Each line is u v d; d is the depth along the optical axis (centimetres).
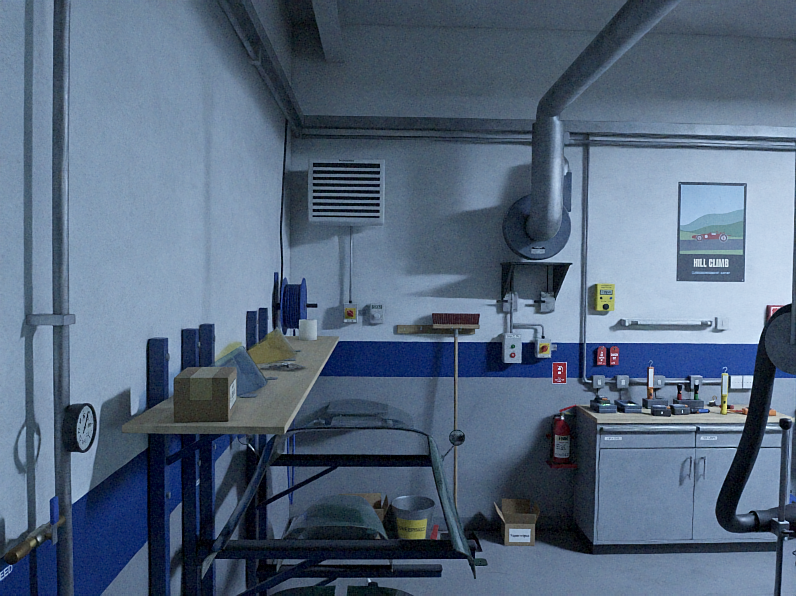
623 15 261.0
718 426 416.6
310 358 258.3
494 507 459.6
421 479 457.3
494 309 455.0
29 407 111.5
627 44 276.5
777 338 241.2
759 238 459.3
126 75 153.4
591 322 457.4
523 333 456.2
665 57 453.0
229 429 142.1
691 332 459.9
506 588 373.7
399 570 305.1
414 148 449.6
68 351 112.7
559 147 398.3
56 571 121.0
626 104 453.2
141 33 162.5
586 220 452.6
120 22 149.0
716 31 445.7
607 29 278.8
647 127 444.3
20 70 107.2
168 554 174.1
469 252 453.2
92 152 135.6
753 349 461.8
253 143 313.0
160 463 170.8
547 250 428.7
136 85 159.9
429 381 455.2
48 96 116.7
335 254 450.3
